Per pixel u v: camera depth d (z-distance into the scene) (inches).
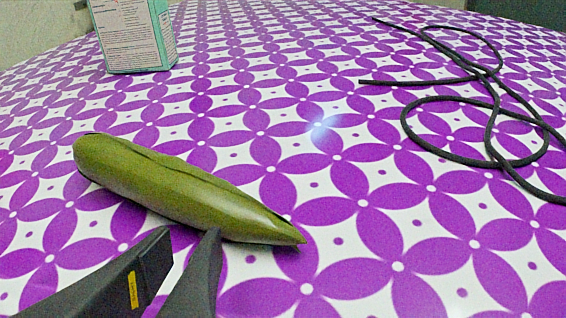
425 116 10.92
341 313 5.72
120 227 7.70
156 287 4.60
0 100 15.58
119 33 14.55
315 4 26.21
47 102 14.35
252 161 9.47
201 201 6.63
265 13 24.37
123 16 14.04
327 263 6.60
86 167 7.83
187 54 17.64
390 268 6.39
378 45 17.02
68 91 15.12
